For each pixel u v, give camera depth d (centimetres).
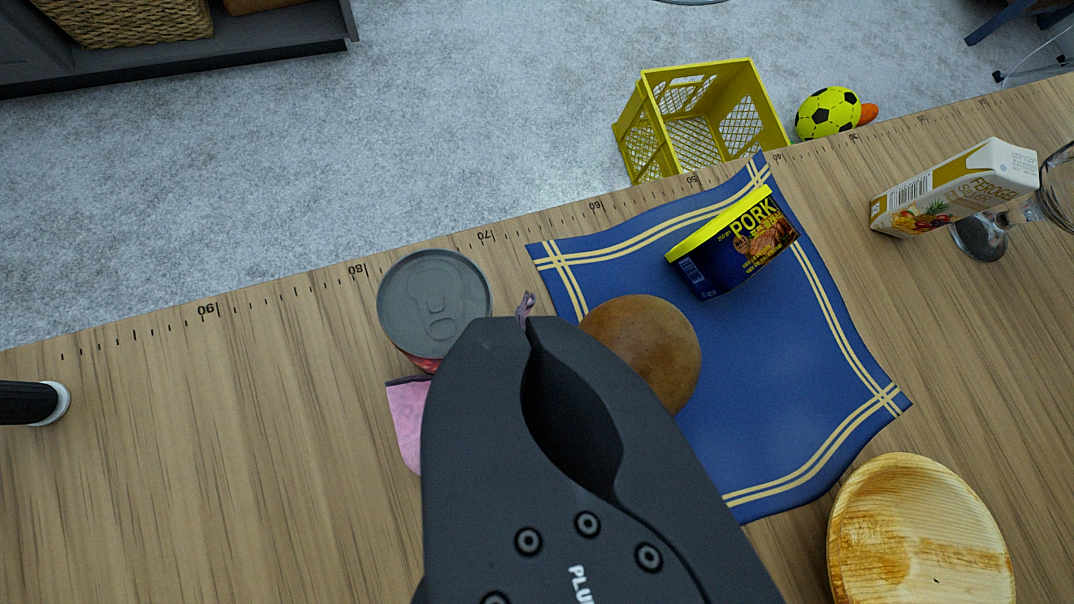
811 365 35.4
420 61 140.8
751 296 35.9
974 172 31.6
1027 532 35.1
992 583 29.6
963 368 38.1
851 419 34.8
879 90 175.9
